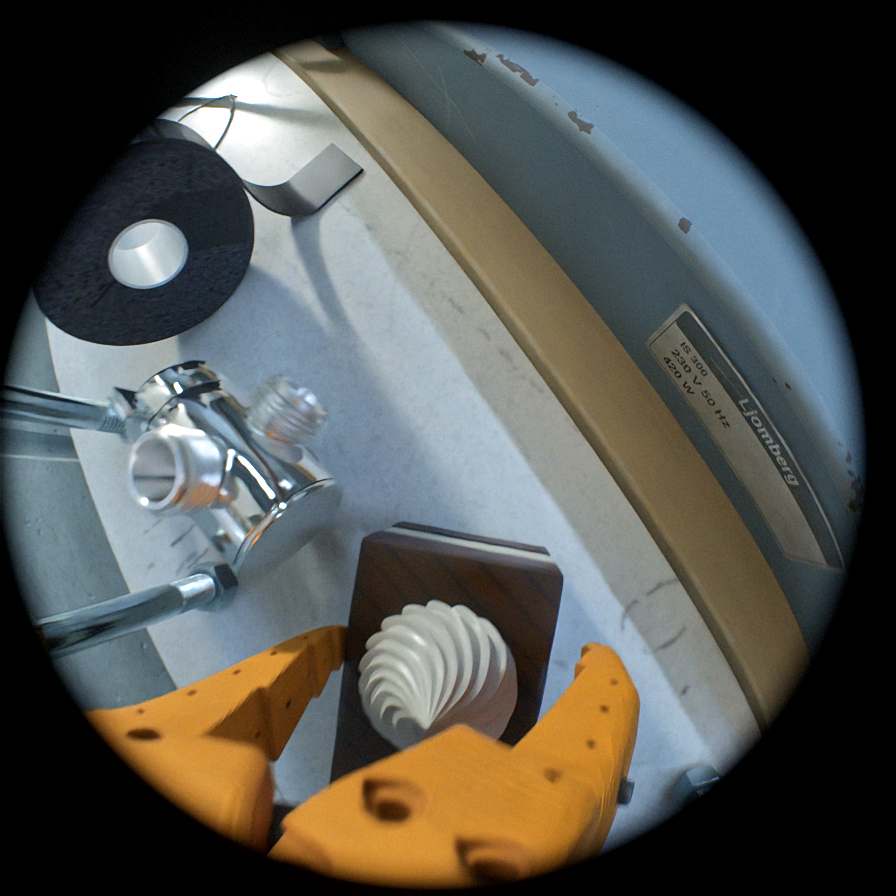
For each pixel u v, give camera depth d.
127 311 0.129
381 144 0.133
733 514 0.103
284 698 0.071
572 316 0.116
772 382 0.064
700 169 0.064
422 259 0.143
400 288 0.144
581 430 0.124
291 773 0.140
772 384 0.064
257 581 0.148
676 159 0.065
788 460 0.070
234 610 0.149
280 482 0.090
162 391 0.095
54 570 0.144
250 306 0.157
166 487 0.088
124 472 0.165
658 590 0.120
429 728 0.063
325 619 0.141
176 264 0.131
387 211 0.148
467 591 0.092
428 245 0.143
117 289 0.119
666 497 0.107
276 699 0.068
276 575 0.146
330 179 0.152
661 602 0.120
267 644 0.145
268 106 0.165
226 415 0.096
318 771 0.138
